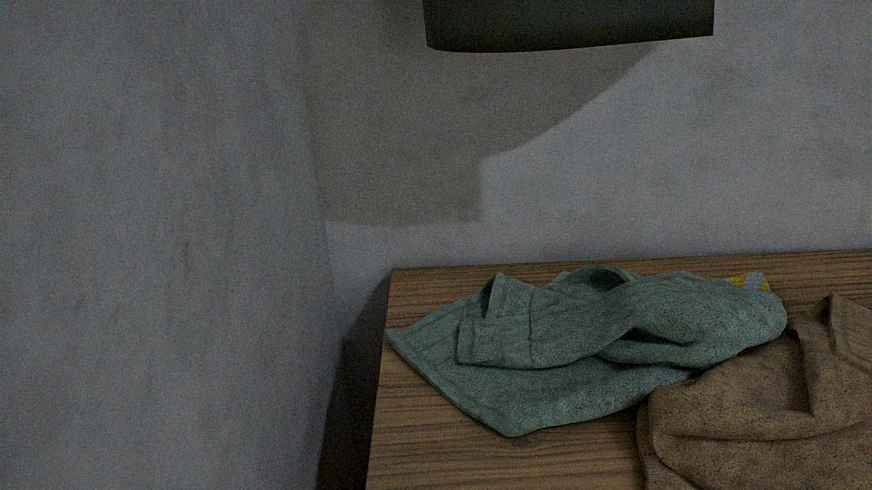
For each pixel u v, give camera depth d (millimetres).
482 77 713
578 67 707
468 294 745
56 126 285
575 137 739
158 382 366
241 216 507
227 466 459
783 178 755
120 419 326
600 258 801
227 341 468
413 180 763
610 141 740
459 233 790
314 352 712
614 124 732
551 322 665
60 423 280
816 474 508
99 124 318
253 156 540
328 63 709
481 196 770
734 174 754
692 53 699
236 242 494
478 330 677
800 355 590
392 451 583
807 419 515
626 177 757
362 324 845
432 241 795
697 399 526
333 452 783
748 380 560
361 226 788
